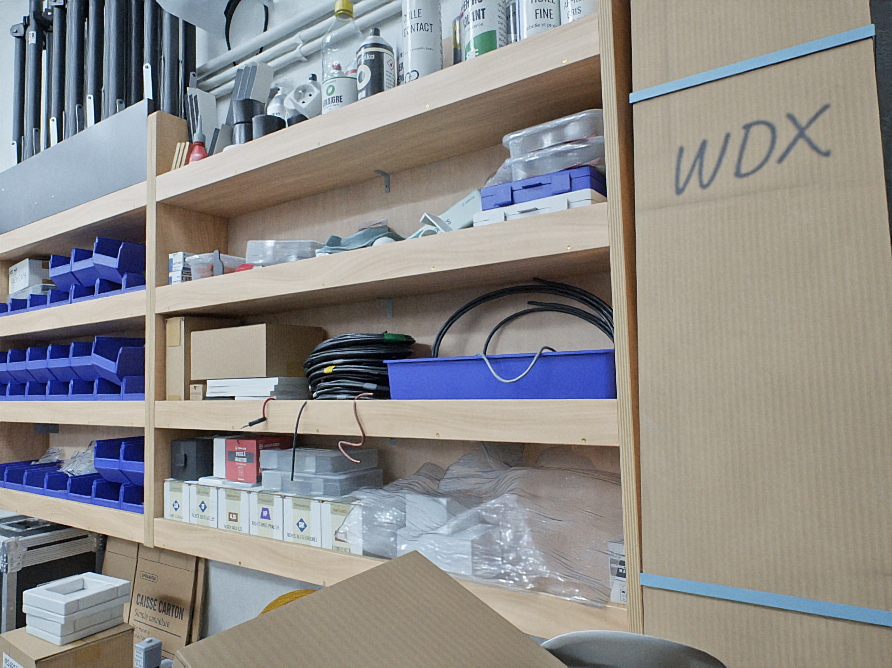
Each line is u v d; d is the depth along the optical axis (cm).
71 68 167.5
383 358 111.9
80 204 152.7
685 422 64.4
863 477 55.1
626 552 72.0
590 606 74.2
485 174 107.2
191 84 151.7
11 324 172.6
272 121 117.4
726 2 68.3
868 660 53.0
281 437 123.2
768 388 60.4
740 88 66.1
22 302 180.2
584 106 91.8
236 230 146.2
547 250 79.6
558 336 98.0
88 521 143.3
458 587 44.0
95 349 146.5
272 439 121.3
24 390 179.1
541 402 79.1
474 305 102.7
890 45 75.8
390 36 122.6
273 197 132.6
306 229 132.4
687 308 65.9
